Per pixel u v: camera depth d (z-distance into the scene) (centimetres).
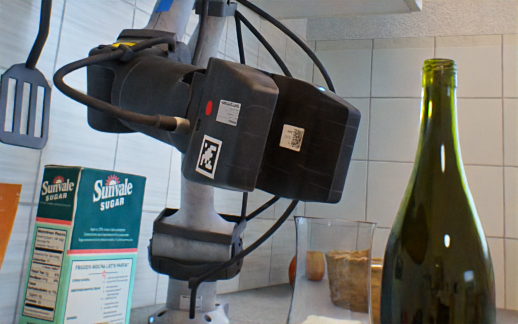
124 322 54.3
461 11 155.0
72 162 85.9
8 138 69.9
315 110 42.9
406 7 127.4
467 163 144.9
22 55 78.4
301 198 41.9
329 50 165.7
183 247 85.6
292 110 45.5
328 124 41.6
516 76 145.3
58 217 49.8
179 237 86.0
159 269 86.1
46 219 50.2
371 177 152.7
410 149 150.7
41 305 48.4
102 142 91.6
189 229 85.0
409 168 149.7
